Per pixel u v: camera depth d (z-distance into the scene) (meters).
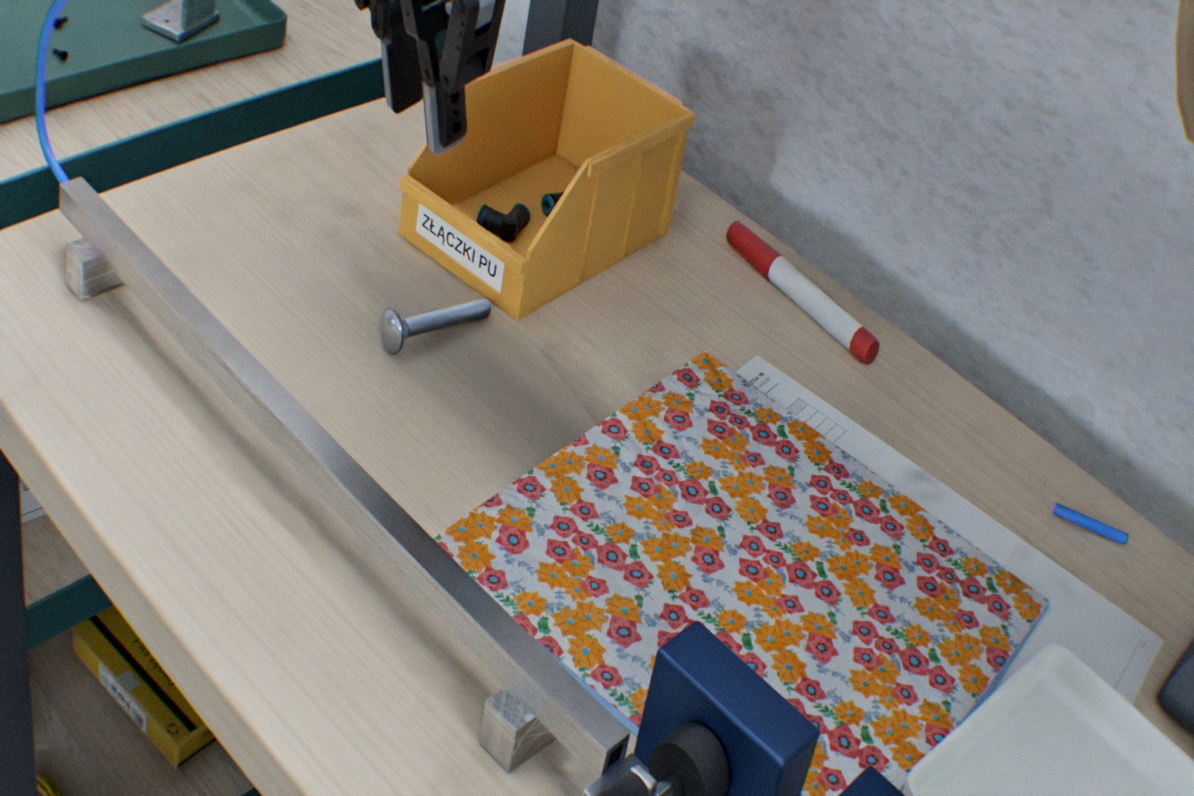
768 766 0.593
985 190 1.028
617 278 0.980
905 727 0.728
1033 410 1.044
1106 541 0.882
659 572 0.776
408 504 0.778
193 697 0.684
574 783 0.665
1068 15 0.947
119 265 0.824
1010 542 0.861
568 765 0.672
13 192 0.995
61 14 1.192
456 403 0.848
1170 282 0.943
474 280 0.930
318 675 0.679
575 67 1.044
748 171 1.171
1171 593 0.858
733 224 1.035
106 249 0.831
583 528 0.789
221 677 0.665
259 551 0.729
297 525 0.749
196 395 0.805
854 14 1.066
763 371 0.936
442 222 0.936
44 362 0.797
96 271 0.843
